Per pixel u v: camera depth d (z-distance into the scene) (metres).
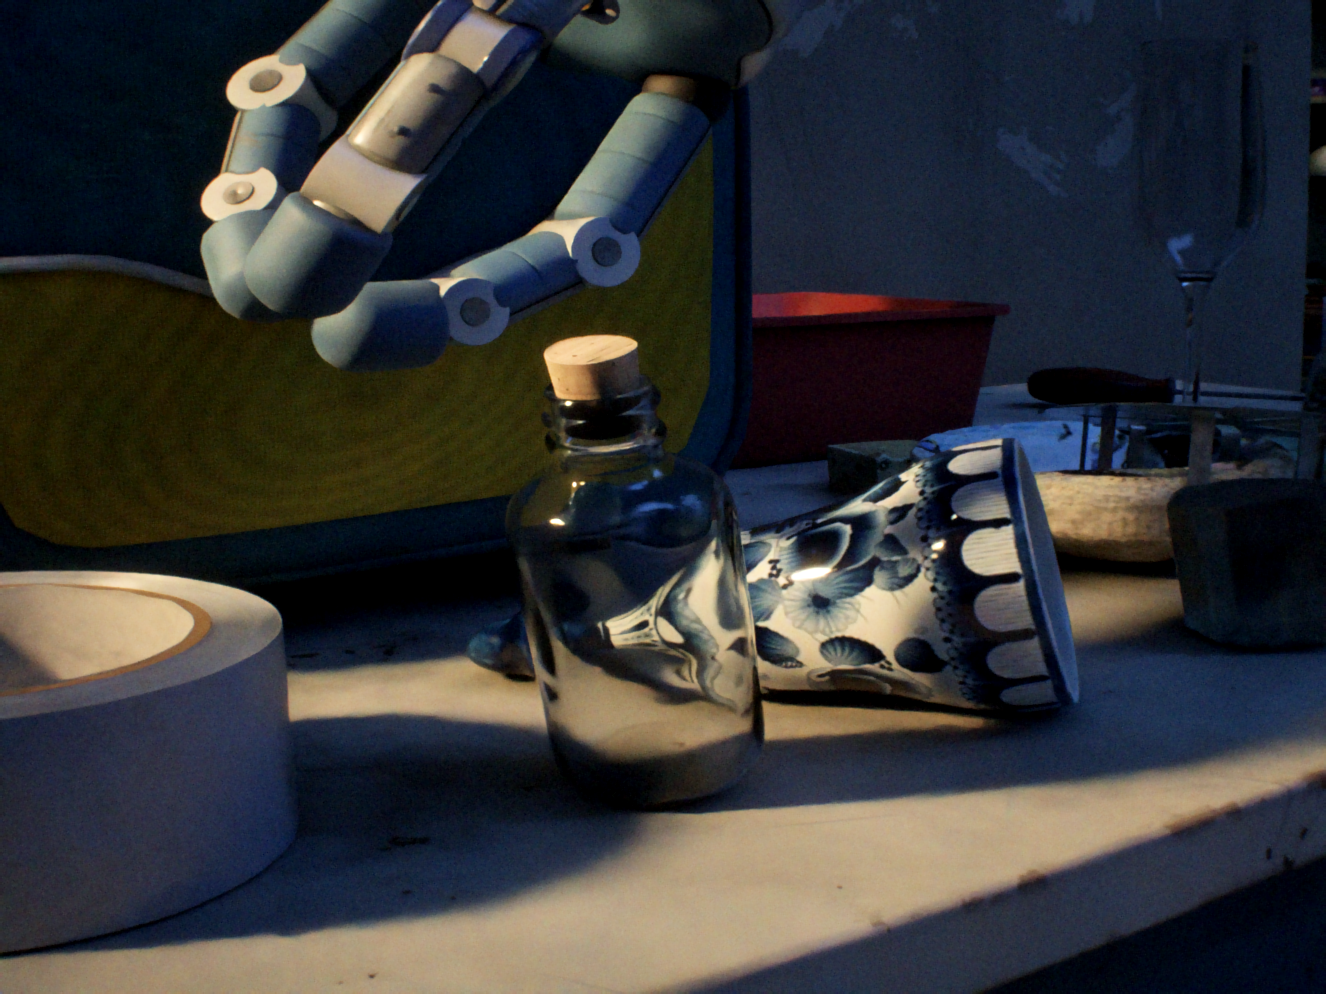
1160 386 0.892
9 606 0.330
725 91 0.371
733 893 0.275
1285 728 0.355
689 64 0.361
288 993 0.238
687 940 0.257
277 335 0.398
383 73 0.404
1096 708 0.373
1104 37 1.101
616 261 0.358
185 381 0.388
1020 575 0.337
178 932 0.259
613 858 0.291
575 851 0.294
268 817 0.285
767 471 0.709
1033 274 1.097
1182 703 0.375
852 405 0.733
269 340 0.397
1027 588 0.336
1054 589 0.400
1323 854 0.331
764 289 0.976
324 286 0.292
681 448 0.488
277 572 0.420
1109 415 0.500
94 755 0.251
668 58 0.360
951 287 1.058
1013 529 0.339
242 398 0.395
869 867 0.285
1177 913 0.305
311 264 0.289
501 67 0.289
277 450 0.402
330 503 0.415
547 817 0.311
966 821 0.306
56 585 0.331
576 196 0.360
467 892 0.276
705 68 0.362
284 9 0.389
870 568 0.352
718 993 0.244
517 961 0.250
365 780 0.331
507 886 0.278
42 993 0.236
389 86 0.290
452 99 0.289
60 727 0.247
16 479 0.371
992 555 0.339
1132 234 1.145
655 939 0.257
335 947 0.254
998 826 0.303
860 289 1.017
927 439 0.569
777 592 0.362
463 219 0.422
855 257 1.010
